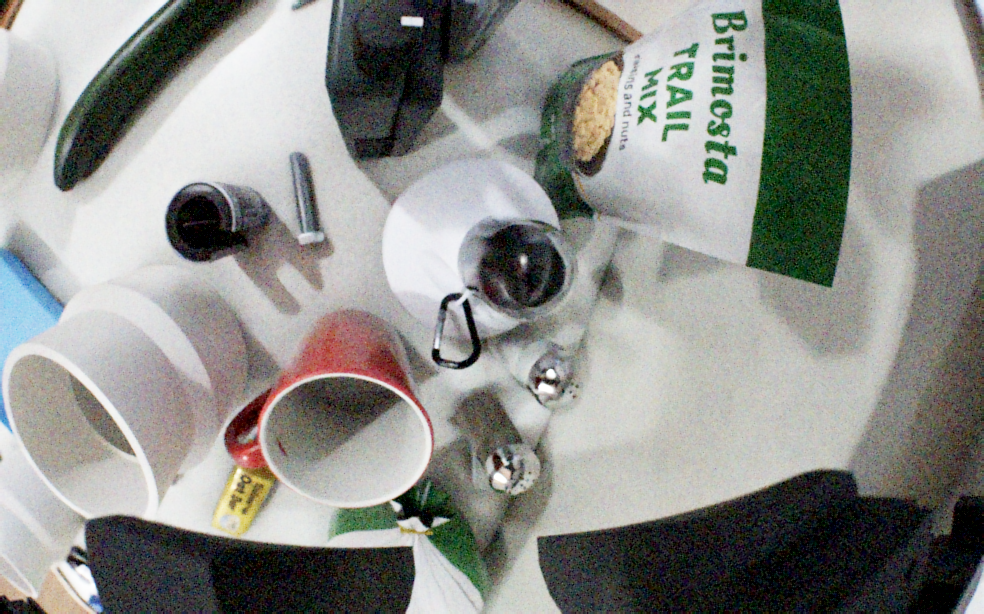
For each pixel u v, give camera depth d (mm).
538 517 270
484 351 254
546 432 295
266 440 124
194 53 131
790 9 67
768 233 91
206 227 150
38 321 119
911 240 76
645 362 216
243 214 138
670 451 179
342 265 205
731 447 145
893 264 84
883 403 80
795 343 127
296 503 236
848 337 102
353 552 53
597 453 233
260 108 161
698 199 114
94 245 136
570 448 261
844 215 66
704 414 166
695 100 108
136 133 131
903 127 73
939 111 51
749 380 146
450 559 195
